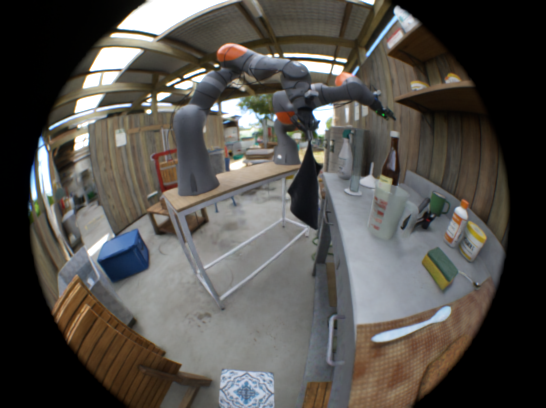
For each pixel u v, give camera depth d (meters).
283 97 0.659
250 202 2.591
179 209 0.536
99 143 1.058
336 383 0.133
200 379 0.341
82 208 3.251
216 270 1.267
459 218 0.163
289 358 0.593
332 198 0.512
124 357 0.107
